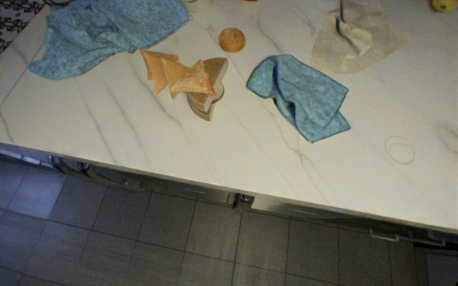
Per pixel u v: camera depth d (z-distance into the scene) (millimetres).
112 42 522
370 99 484
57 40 515
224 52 542
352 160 427
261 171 420
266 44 553
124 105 483
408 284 1102
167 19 578
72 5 581
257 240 1195
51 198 1294
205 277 1126
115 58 538
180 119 467
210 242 1193
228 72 517
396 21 585
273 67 488
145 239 1201
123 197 1294
